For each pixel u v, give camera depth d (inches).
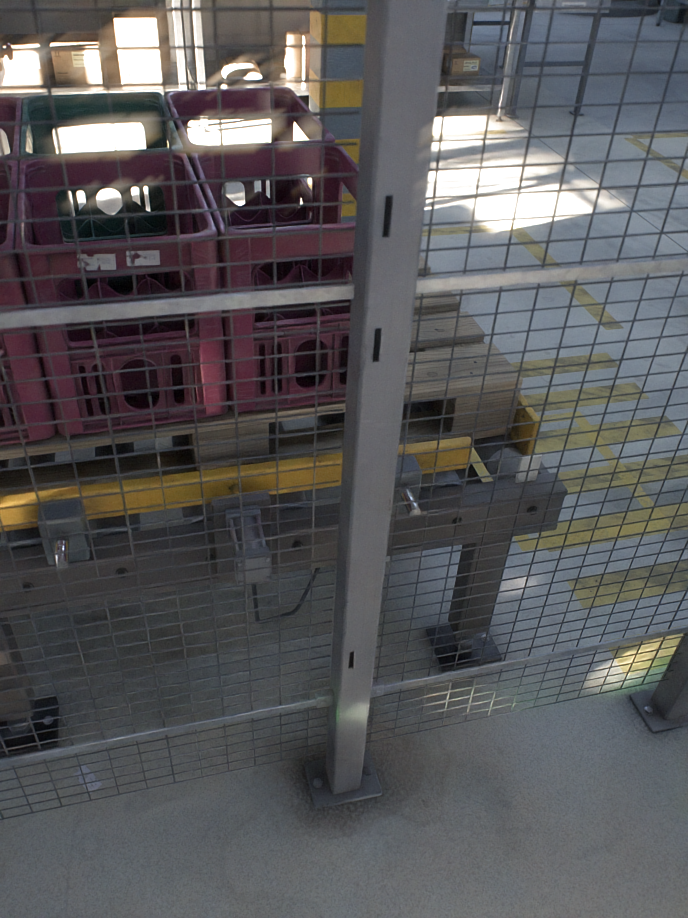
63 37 181.27
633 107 215.62
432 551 83.02
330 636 73.97
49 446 54.43
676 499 91.03
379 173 30.95
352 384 38.58
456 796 62.44
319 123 66.08
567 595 79.09
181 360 53.40
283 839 59.29
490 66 244.22
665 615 77.61
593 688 70.74
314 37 106.89
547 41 30.55
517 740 66.45
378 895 56.51
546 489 61.71
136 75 180.63
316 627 74.72
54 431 54.24
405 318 35.52
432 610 76.89
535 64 197.08
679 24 308.10
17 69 175.06
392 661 72.09
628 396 106.96
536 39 276.65
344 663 51.10
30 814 59.95
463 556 66.03
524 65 196.56
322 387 58.27
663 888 57.69
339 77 107.22
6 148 107.71
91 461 60.41
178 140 61.34
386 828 60.25
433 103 29.75
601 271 37.77
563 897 56.93
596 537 85.59
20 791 61.30
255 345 54.45
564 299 127.79
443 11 27.80
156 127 72.47
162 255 48.59
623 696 70.22
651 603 78.73
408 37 28.06
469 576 65.55
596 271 37.70
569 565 82.28
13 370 50.12
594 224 152.03
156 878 56.78
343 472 43.06
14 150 58.15
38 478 58.67
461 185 165.06
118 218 73.38
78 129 182.48
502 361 64.90
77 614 74.73
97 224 69.49
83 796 61.20
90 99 69.87
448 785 63.12
